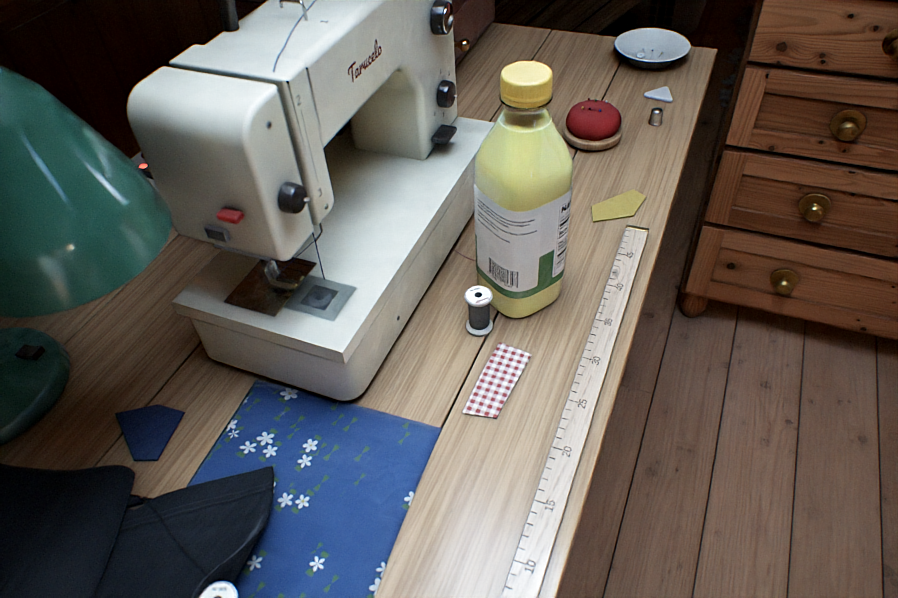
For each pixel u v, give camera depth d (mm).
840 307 1430
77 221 378
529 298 639
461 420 580
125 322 686
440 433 572
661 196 782
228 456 566
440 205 661
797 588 1188
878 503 1290
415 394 602
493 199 574
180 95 437
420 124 688
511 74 519
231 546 503
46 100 371
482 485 535
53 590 473
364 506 527
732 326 1623
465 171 706
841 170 1224
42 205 366
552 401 588
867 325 1426
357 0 537
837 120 1166
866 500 1295
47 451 581
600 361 606
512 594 467
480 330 644
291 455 563
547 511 508
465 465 549
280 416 591
